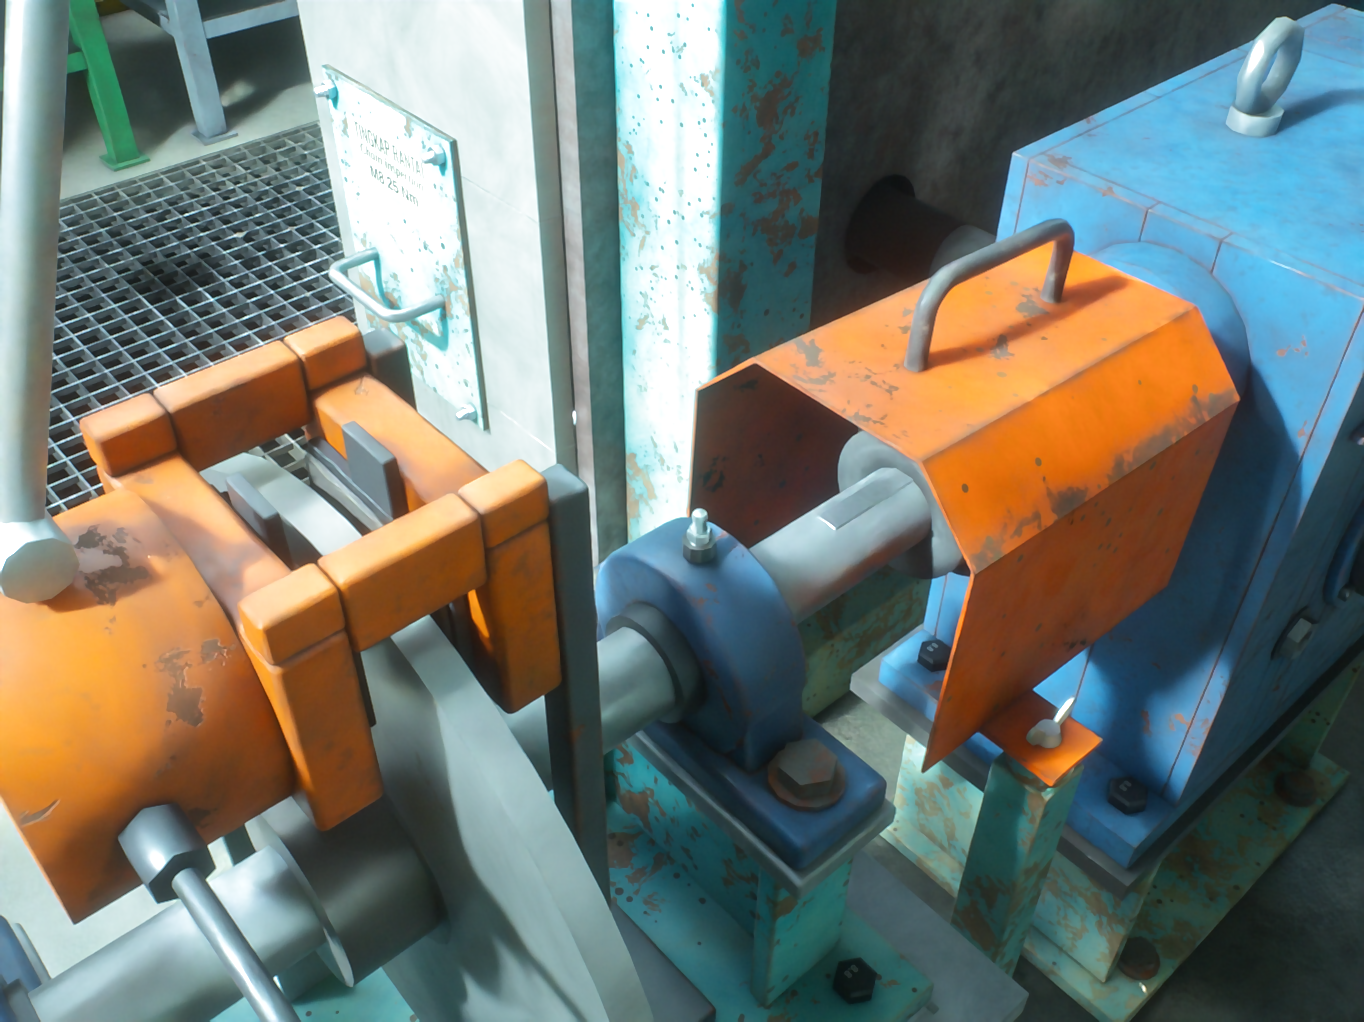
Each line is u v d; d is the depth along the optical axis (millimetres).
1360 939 1098
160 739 314
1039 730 582
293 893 435
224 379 380
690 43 749
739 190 804
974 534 510
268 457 1586
